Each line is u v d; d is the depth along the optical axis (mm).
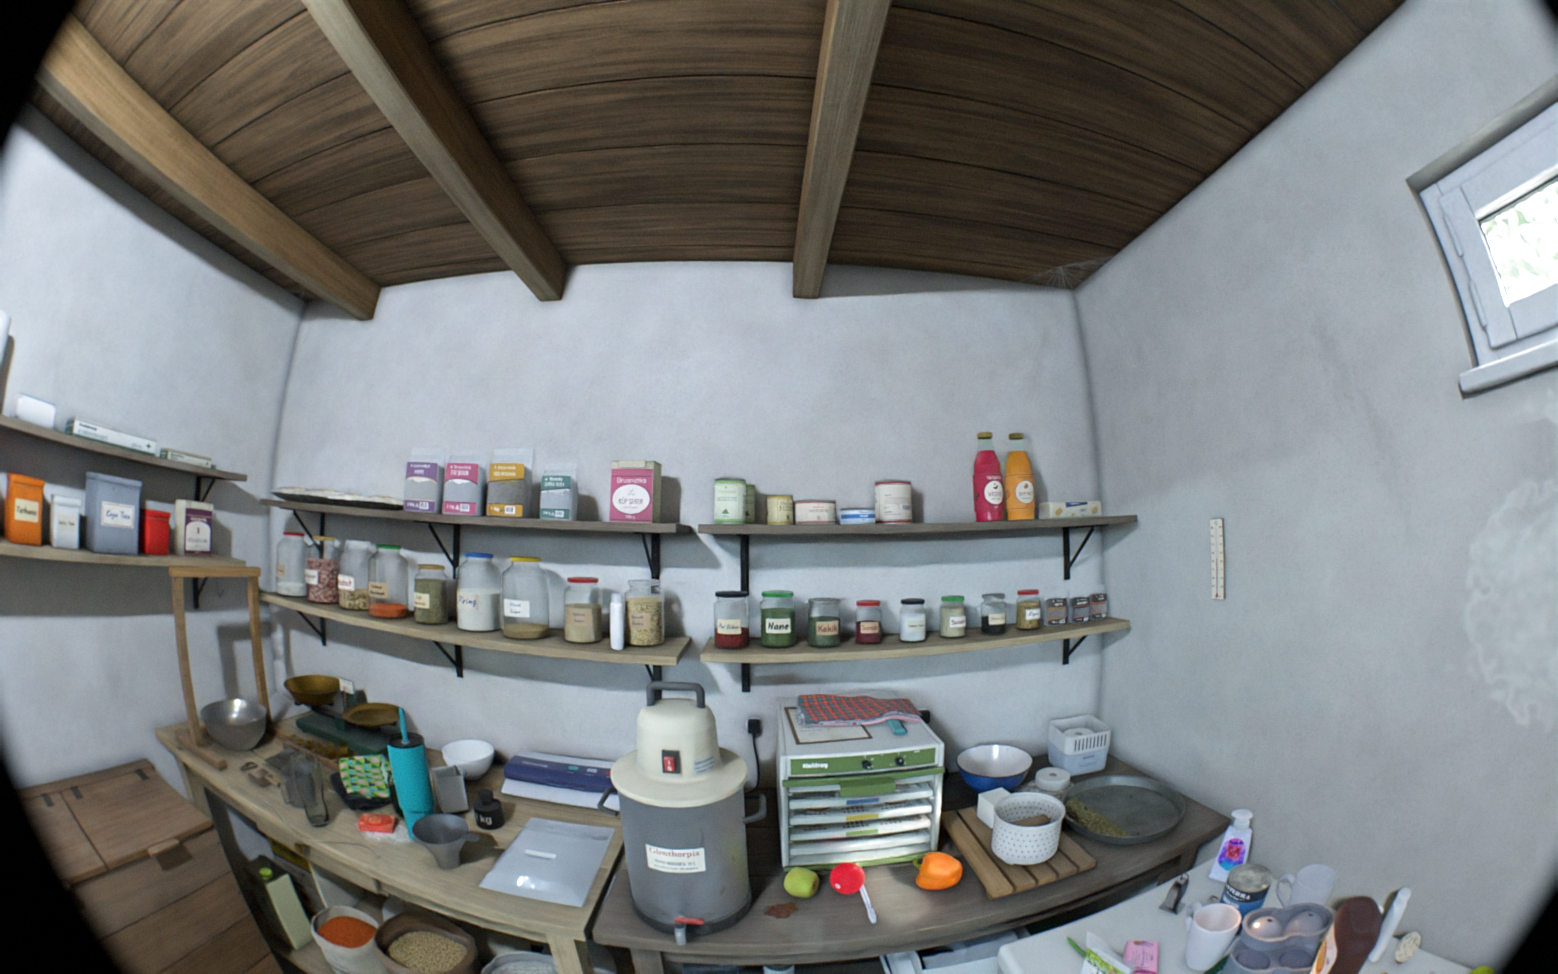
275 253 809
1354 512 572
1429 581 383
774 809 1093
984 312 1530
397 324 1334
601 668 1242
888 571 1364
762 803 759
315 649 1113
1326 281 609
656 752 700
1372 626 494
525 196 1056
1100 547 1438
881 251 1424
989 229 1274
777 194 1156
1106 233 1220
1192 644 994
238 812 640
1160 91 679
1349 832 384
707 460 1368
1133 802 902
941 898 700
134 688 392
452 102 667
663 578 1303
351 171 777
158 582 592
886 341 1477
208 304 796
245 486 1039
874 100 840
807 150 968
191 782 455
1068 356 1538
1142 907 538
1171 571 1111
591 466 1332
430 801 713
